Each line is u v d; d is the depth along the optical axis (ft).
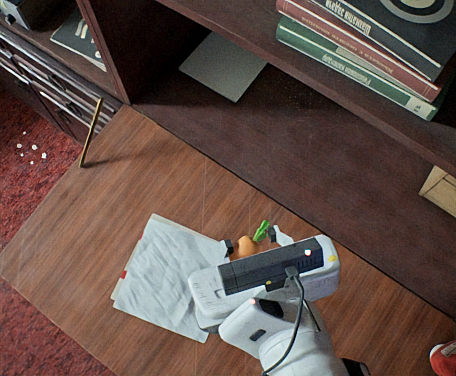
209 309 1.907
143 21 2.769
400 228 2.962
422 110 1.533
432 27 1.360
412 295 2.822
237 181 3.088
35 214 3.043
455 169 1.527
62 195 3.082
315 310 1.814
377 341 2.740
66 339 5.164
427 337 2.735
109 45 2.621
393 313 2.791
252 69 3.327
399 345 2.727
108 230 3.000
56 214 3.041
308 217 3.000
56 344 5.146
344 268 2.890
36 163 5.871
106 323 2.811
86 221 3.021
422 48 1.334
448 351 2.435
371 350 2.724
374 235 2.952
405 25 1.362
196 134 3.202
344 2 1.403
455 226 2.956
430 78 1.392
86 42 3.349
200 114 3.250
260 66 3.334
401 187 3.051
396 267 2.882
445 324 2.756
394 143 3.153
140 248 2.951
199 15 1.744
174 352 2.750
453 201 2.821
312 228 2.977
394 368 2.683
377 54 1.465
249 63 3.344
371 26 1.397
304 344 1.663
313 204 3.027
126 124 3.239
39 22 3.451
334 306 2.817
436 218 2.977
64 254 2.954
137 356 2.745
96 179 3.113
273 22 1.723
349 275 2.875
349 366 1.733
